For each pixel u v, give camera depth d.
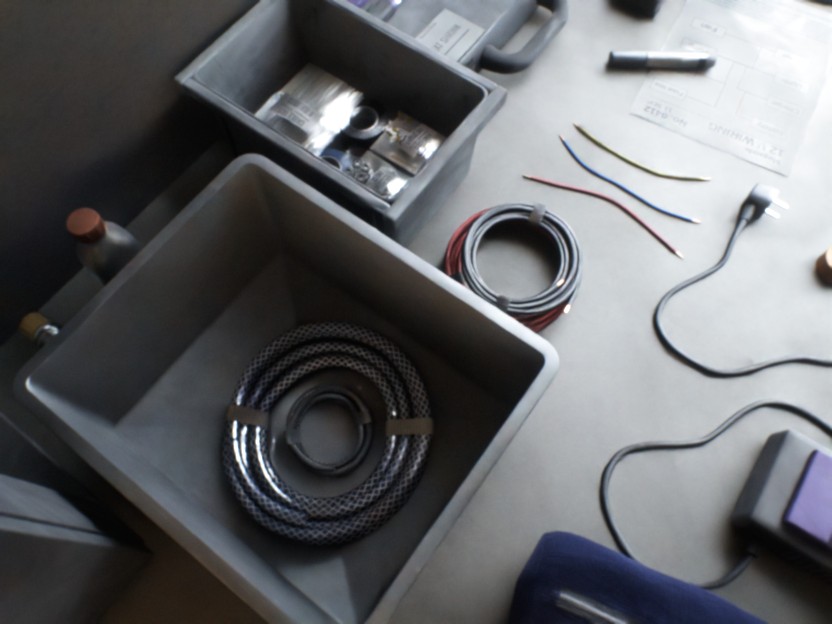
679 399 0.710
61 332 0.564
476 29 0.853
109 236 0.655
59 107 0.632
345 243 0.642
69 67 0.616
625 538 0.655
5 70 0.567
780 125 0.853
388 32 0.738
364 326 0.706
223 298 0.738
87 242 0.639
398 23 0.925
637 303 0.756
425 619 0.627
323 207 0.612
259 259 0.757
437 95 0.758
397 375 0.696
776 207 0.805
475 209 0.808
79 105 0.649
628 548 0.645
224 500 0.669
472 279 0.722
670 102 0.870
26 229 0.681
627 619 0.527
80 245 0.657
